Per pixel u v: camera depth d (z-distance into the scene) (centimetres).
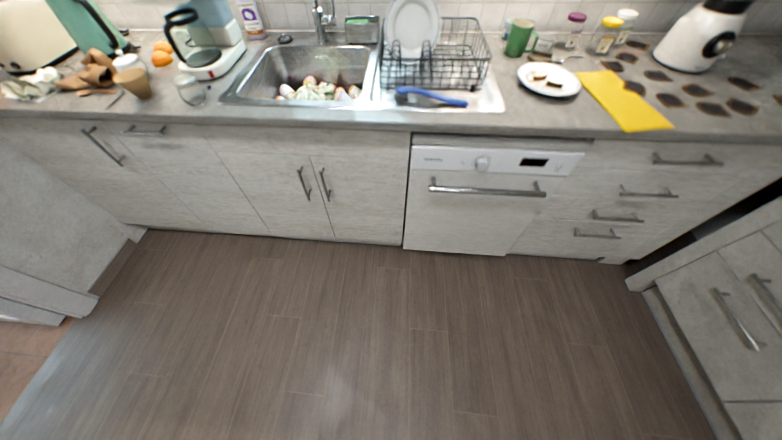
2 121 93.5
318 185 105.5
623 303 129.3
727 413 96.6
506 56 94.8
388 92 83.5
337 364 117.3
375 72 90.8
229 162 99.3
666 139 69.8
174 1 72.2
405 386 111.8
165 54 97.7
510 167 85.9
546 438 100.7
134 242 154.8
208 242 156.6
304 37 108.7
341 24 110.0
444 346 120.3
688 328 105.5
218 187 112.5
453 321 126.6
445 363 116.3
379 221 121.6
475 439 101.1
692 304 104.5
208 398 111.2
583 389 109.4
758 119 69.9
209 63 88.7
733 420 90.5
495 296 133.1
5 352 124.0
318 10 96.9
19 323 131.8
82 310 130.4
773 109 72.3
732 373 91.4
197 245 155.6
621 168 83.9
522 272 140.1
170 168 105.4
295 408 108.4
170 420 107.2
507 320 126.2
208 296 137.2
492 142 79.7
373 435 102.7
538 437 101.0
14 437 105.4
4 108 83.6
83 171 112.6
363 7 104.5
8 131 97.3
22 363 121.1
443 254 147.7
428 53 86.7
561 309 128.5
